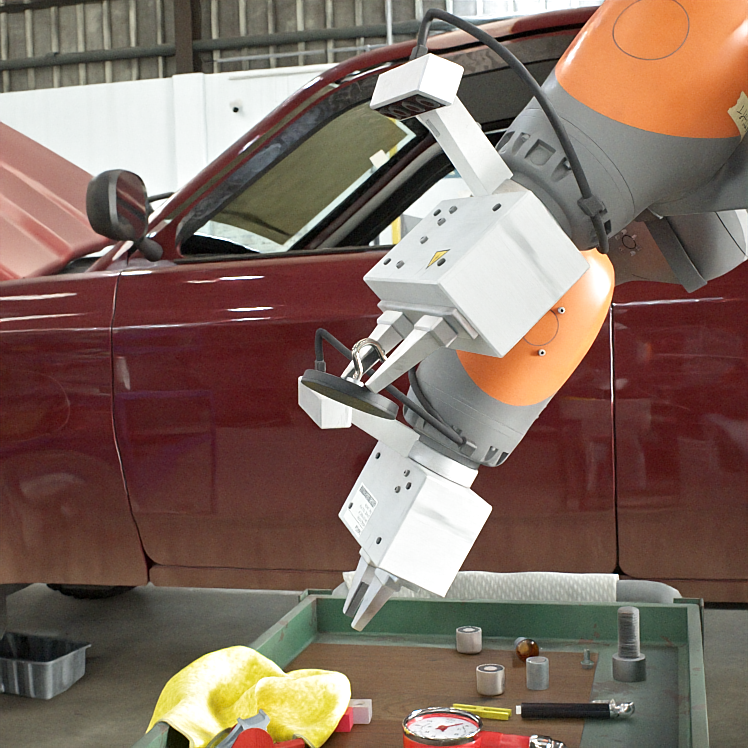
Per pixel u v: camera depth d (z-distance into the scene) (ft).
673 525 8.122
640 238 3.248
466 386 3.109
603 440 8.134
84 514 9.317
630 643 3.593
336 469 8.655
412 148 13.418
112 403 9.134
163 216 9.267
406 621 4.160
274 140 9.072
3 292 9.421
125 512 9.181
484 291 2.342
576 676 3.646
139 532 9.213
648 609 3.957
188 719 3.076
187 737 2.961
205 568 9.126
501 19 30.658
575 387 8.154
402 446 3.214
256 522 8.897
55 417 9.279
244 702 3.217
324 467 8.679
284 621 3.930
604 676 3.647
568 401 8.170
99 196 8.268
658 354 8.018
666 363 8.006
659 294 8.015
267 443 8.787
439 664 3.816
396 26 31.313
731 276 7.938
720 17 2.476
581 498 8.202
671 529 8.134
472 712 3.329
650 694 3.469
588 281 3.074
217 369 8.857
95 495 9.259
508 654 3.893
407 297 2.556
